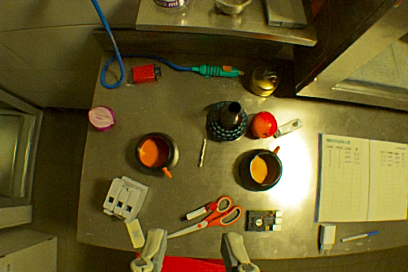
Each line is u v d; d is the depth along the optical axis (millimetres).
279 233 606
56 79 999
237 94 686
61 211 1435
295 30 408
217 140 658
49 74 942
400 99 542
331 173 628
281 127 656
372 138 664
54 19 563
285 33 406
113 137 656
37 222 1412
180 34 615
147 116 669
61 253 1374
